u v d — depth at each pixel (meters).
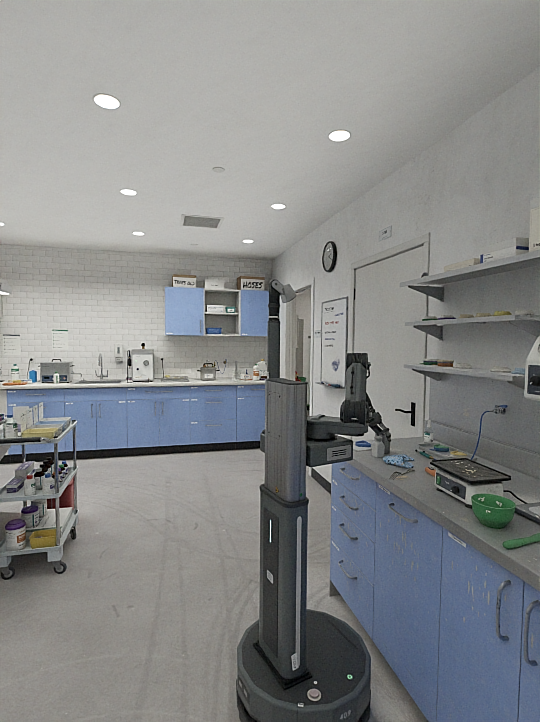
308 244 4.481
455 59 1.684
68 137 2.367
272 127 2.236
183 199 3.403
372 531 1.862
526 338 1.796
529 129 1.775
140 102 2.010
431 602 1.453
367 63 1.713
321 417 1.603
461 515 1.350
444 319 2.014
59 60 1.711
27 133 2.325
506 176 1.895
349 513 2.093
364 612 1.942
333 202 3.445
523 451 1.784
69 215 3.875
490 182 1.988
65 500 3.126
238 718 1.594
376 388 3.071
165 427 5.153
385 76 1.796
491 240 1.984
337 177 2.915
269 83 1.852
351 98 1.961
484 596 1.211
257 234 4.516
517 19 1.472
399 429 2.774
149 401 5.086
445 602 1.380
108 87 1.892
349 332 3.506
